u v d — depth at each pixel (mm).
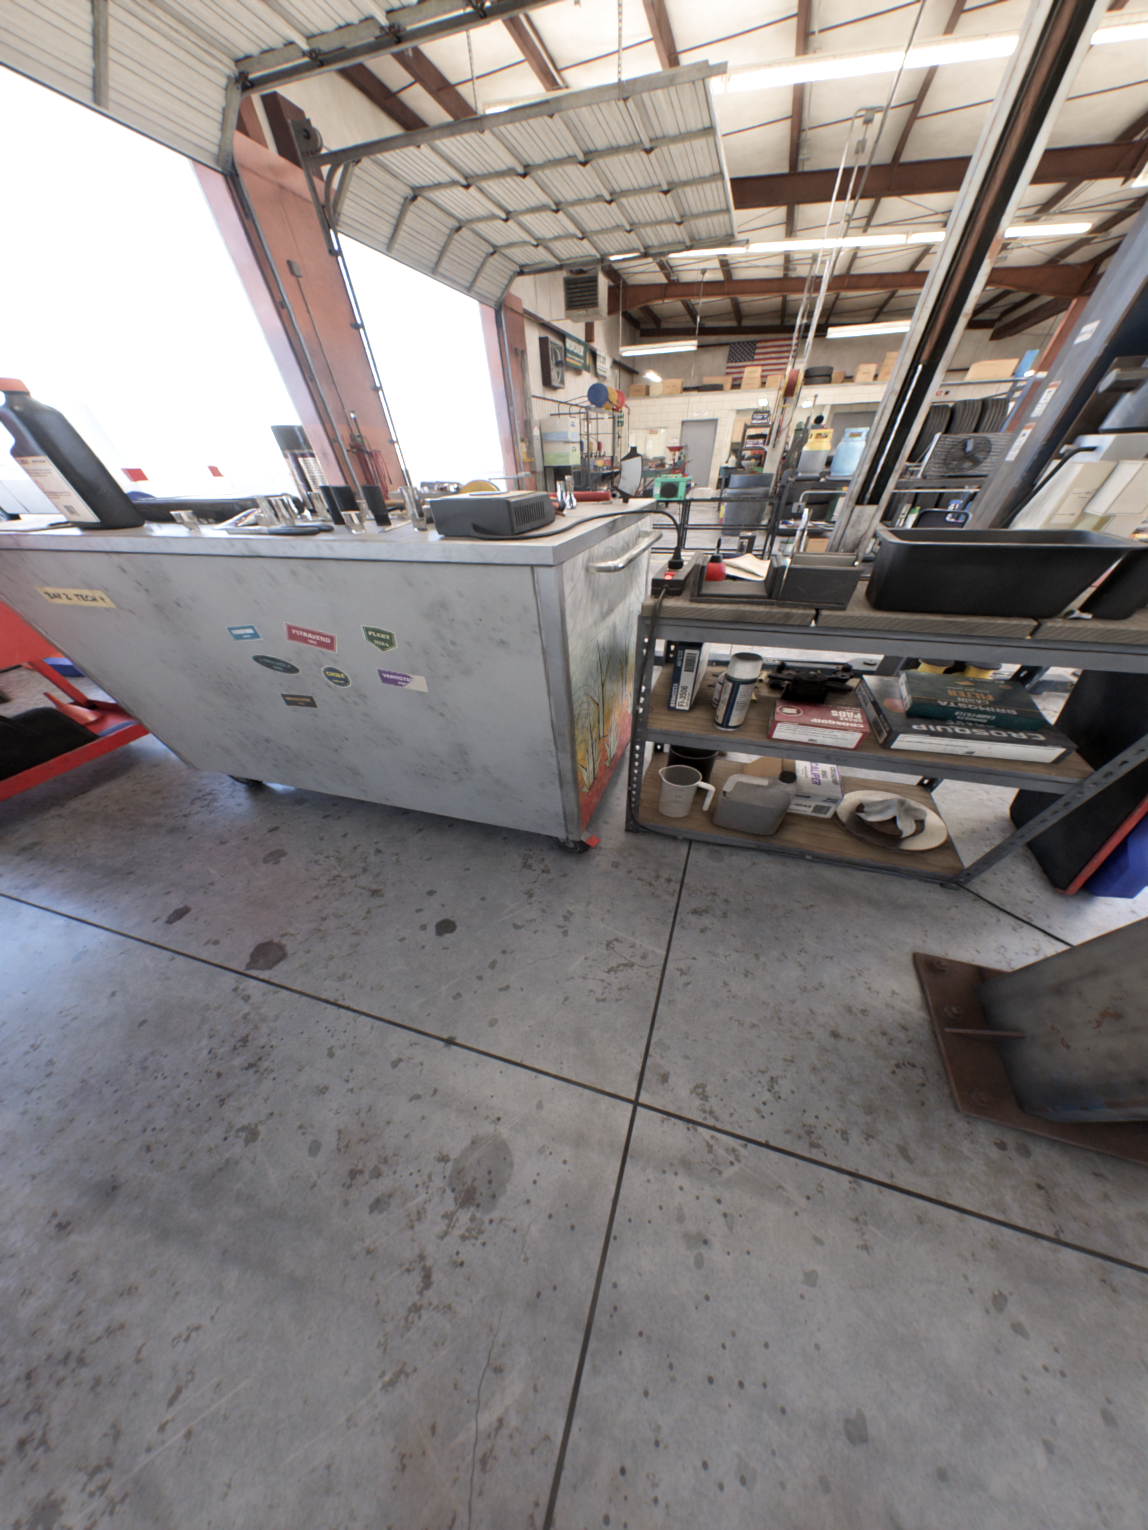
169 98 3061
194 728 1335
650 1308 645
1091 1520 510
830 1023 957
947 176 5419
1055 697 2134
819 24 3878
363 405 5238
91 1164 796
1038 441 1257
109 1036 975
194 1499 535
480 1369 606
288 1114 849
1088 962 752
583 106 3470
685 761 1418
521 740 958
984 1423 562
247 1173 780
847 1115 825
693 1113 833
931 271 2878
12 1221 738
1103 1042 697
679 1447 555
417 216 4929
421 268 5535
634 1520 517
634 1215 724
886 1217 715
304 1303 658
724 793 1287
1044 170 5224
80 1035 978
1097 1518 511
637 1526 514
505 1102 856
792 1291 655
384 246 4977
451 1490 535
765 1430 563
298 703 1080
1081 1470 535
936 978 1017
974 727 947
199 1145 814
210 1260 696
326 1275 680
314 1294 665
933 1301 643
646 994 1019
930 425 4877
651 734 1097
